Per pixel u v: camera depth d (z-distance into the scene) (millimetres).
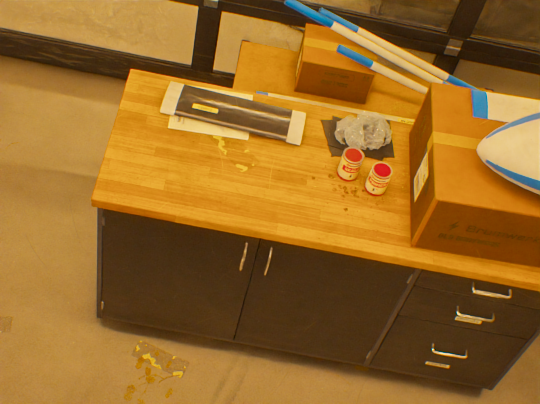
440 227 2820
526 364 3771
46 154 4049
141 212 2867
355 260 2966
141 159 2970
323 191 3005
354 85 3585
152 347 3560
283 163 3051
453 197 2719
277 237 2883
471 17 3814
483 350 3328
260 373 3563
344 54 3459
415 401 3592
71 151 4080
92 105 4262
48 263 3716
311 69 3541
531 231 2794
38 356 3465
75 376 3439
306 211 2944
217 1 3903
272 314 3312
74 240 3801
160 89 3168
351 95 3632
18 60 4362
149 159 2975
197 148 3034
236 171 3000
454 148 2841
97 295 3363
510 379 3717
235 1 3905
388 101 3698
